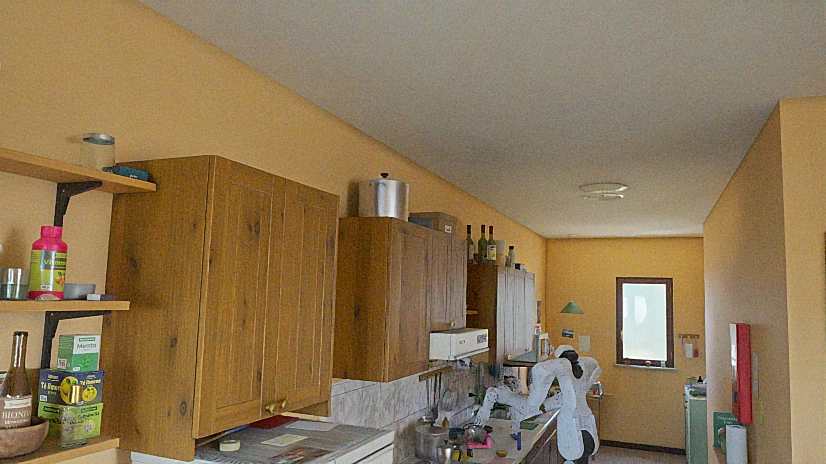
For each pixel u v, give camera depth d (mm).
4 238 1323
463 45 1921
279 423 1863
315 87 2357
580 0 1607
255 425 1825
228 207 1506
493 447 3739
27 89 1376
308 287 1855
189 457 1395
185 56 1851
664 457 6920
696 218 5676
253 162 2162
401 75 2201
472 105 2522
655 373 7276
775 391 2475
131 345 1507
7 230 1330
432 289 2967
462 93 2377
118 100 1615
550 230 7037
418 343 2788
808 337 2199
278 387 1696
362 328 2527
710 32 1770
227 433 1692
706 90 2255
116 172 1463
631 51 1925
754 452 3014
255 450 1540
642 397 7305
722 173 3683
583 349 7645
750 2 1584
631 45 1880
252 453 1510
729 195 3896
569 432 3299
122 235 1562
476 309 4187
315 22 1787
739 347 3130
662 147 3109
